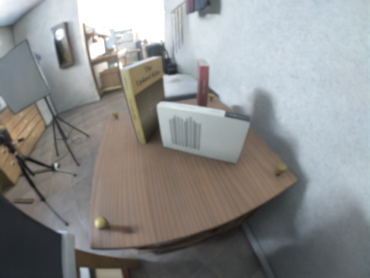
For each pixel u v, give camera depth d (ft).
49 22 3.503
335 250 0.448
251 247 2.092
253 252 1.991
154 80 1.143
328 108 0.720
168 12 4.483
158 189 0.889
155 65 1.093
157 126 1.390
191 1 1.863
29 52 1.241
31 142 4.404
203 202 0.808
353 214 0.407
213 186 0.895
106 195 0.830
